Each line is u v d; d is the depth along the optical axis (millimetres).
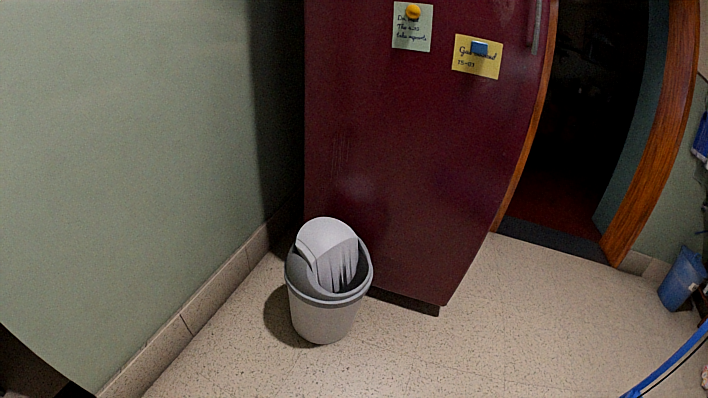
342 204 731
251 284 940
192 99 551
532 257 933
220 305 845
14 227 265
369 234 736
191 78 529
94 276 419
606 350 427
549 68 649
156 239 556
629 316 473
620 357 365
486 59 382
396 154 583
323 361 680
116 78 374
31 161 277
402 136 555
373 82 526
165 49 444
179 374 630
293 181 1168
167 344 631
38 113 269
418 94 491
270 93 827
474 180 512
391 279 778
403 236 682
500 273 889
